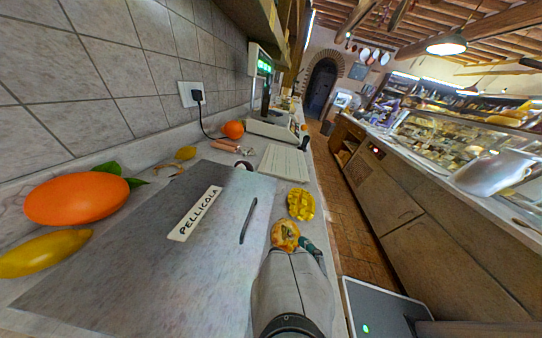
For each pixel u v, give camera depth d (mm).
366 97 5040
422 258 839
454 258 707
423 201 931
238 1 385
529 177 2927
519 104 3610
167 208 221
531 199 2872
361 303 677
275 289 104
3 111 162
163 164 379
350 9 2985
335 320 194
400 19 1711
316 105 8269
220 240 199
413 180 1034
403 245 967
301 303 95
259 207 264
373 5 2188
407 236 956
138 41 273
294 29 1292
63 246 173
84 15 201
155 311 132
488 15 2203
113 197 220
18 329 137
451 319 664
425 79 4189
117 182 231
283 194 388
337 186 1911
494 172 660
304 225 316
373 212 1309
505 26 1984
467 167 753
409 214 981
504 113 855
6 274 146
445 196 823
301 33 2310
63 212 180
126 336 117
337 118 3911
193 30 393
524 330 395
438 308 717
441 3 2236
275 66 1652
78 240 186
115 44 242
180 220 210
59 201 177
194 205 236
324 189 1781
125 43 255
